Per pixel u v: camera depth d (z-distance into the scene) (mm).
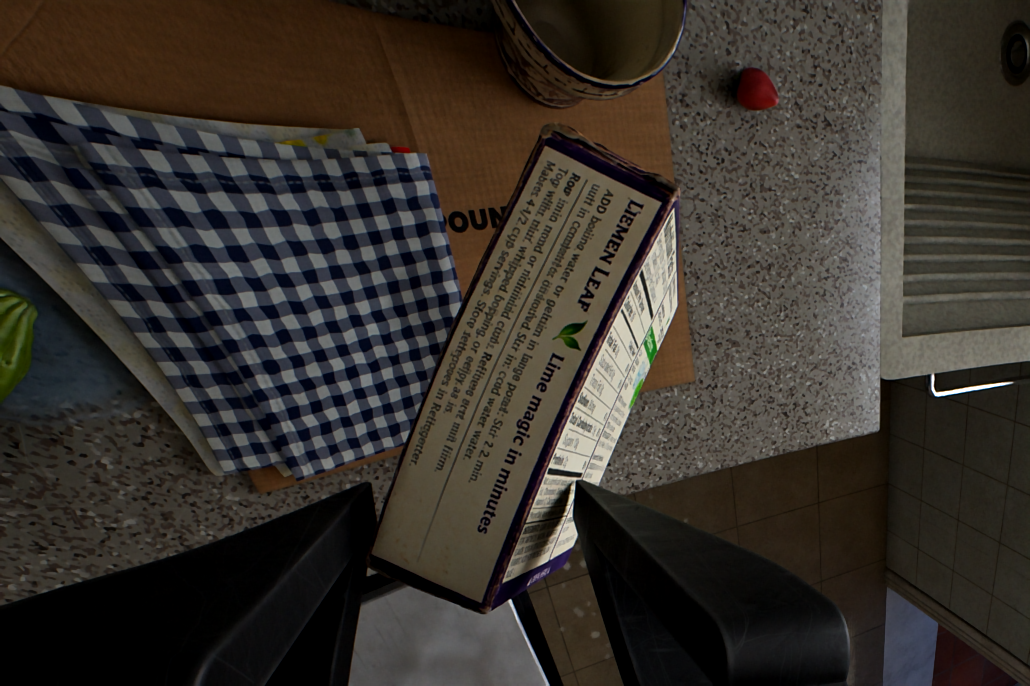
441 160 279
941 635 2280
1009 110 785
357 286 278
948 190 735
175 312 248
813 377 482
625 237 96
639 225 96
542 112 291
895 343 553
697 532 109
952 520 1586
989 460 1395
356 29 243
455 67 264
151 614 55
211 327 255
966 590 1634
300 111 246
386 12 248
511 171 299
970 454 1442
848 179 409
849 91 373
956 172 767
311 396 290
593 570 127
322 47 241
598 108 304
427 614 403
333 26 240
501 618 437
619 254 97
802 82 355
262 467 293
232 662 55
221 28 228
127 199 228
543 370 99
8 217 224
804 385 482
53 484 263
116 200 227
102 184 224
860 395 515
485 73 271
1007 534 1429
